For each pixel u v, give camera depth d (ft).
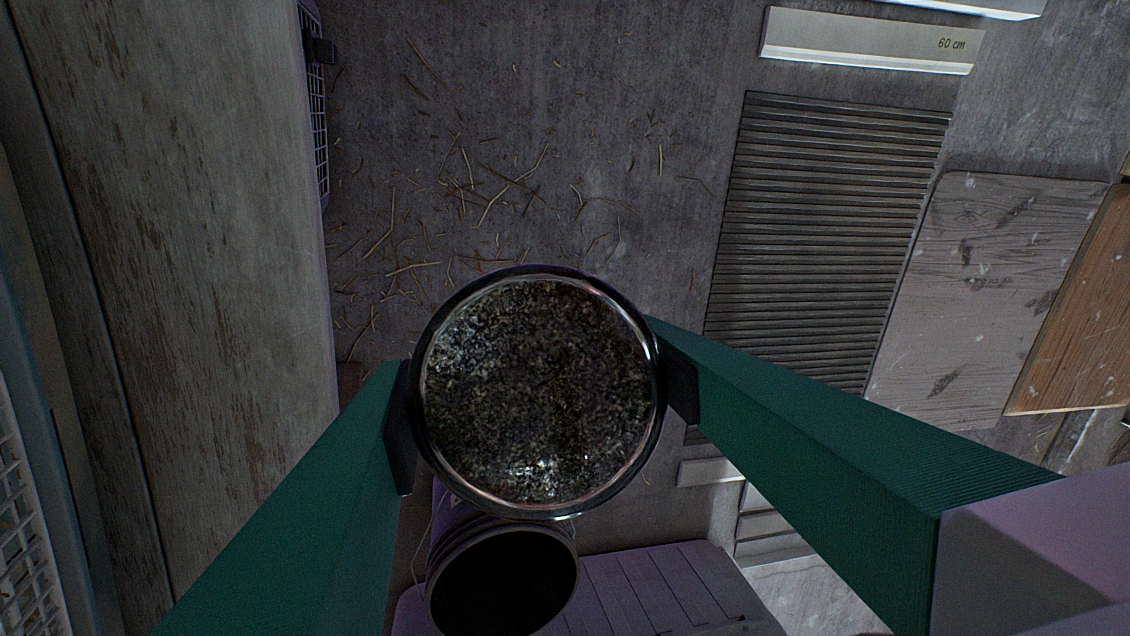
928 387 5.887
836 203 4.578
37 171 0.942
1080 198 5.453
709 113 3.922
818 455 0.175
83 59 0.904
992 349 5.964
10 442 0.829
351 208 3.417
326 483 0.186
